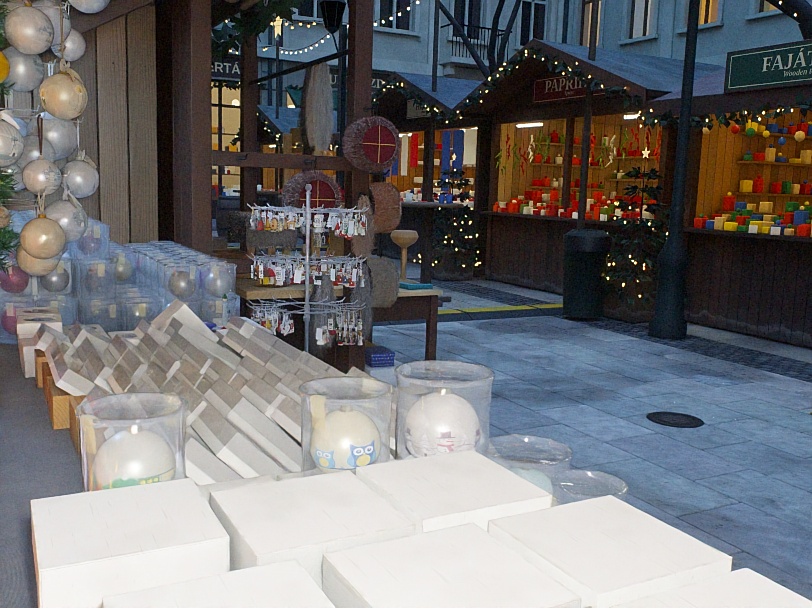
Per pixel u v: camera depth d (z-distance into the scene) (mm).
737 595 458
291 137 4226
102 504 555
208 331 1691
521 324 7598
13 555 823
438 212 11097
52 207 1770
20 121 1911
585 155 8618
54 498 563
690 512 3257
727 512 3270
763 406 4932
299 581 458
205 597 437
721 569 503
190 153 2719
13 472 1049
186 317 1665
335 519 543
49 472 1054
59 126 1856
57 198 2800
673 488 3514
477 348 6405
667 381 5503
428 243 8650
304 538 513
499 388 5156
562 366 5861
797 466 3854
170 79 2986
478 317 7817
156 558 492
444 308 8430
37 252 1665
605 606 458
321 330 2536
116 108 2847
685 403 4941
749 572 487
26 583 768
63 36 1799
